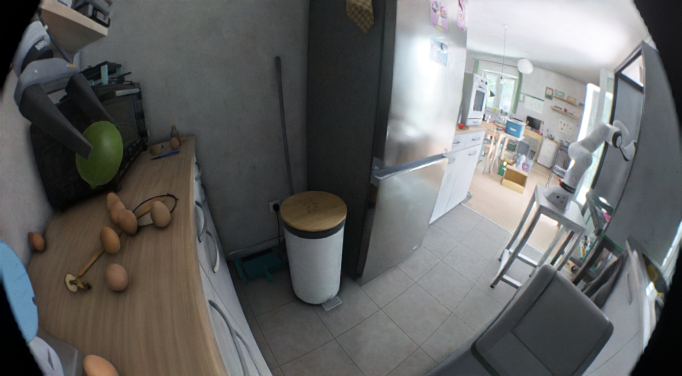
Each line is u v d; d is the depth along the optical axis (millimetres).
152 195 417
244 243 1378
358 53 744
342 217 899
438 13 629
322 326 1003
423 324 997
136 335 138
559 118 3404
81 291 137
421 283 1267
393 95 688
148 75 643
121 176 428
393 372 759
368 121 811
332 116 1008
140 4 425
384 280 1301
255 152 1169
